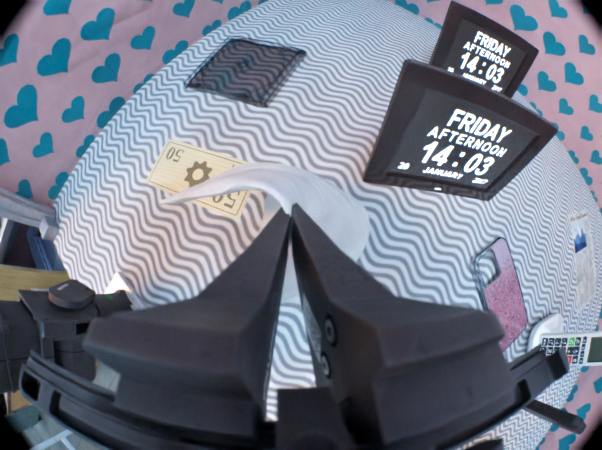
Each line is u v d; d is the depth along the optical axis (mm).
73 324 101
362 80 291
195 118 273
